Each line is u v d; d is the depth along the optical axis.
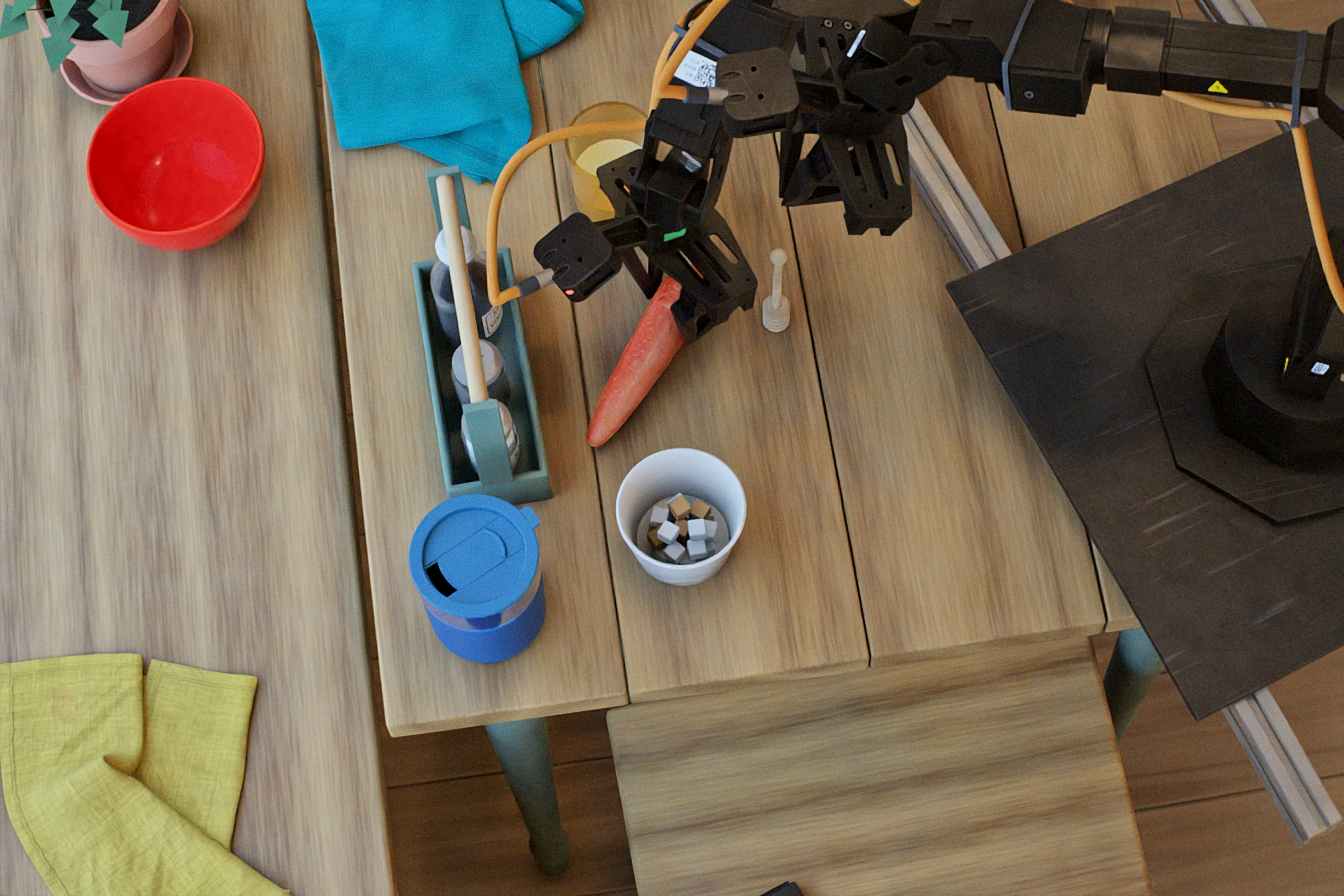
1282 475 1.799
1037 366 1.848
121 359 2.049
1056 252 1.886
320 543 1.980
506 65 1.984
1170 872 2.486
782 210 1.946
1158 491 1.806
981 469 1.855
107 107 2.148
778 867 2.037
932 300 1.912
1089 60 1.483
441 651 1.807
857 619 1.811
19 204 2.111
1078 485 1.809
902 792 2.061
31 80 2.161
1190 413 1.820
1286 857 2.489
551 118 1.984
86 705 1.921
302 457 2.010
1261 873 2.483
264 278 2.076
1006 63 1.477
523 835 2.518
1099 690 2.093
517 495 1.835
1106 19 1.487
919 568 1.825
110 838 1.874
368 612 2.617
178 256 2.087
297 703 1.927
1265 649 1.755
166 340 2.055
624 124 1.747
